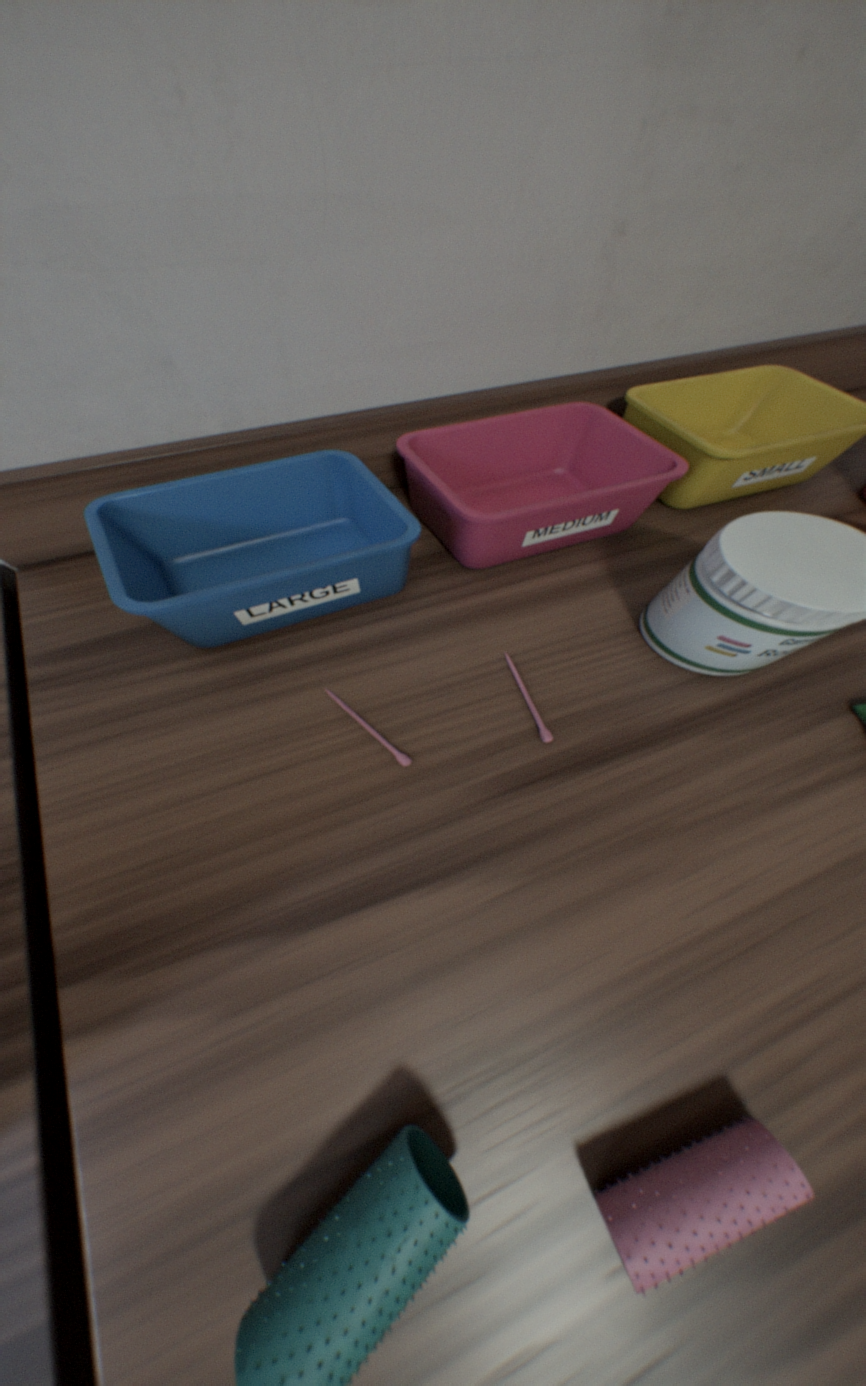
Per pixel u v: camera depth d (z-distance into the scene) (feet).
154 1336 0.417
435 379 0.979
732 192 0.848
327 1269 0.393
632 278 0.932
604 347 1.062
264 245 0.675
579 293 0.920
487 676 0.839
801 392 1.146
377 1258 0.391
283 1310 0.383
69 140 0.527
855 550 0.668
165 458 0.870
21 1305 0.429
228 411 0.880
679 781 0.730
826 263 1.073
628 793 0.717
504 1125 0.500
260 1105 0.506
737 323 1.142
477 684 0.829
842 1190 0.477
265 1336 0.375
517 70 0.605
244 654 0.857
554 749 0.758
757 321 1.160
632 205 0.806
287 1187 0.471
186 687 0.813
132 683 0.816
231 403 0.868
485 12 0.551
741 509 1.142
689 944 0.602
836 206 0.950
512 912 0.619
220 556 0.995
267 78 0.538
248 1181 0.473
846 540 0.681
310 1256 0.408
